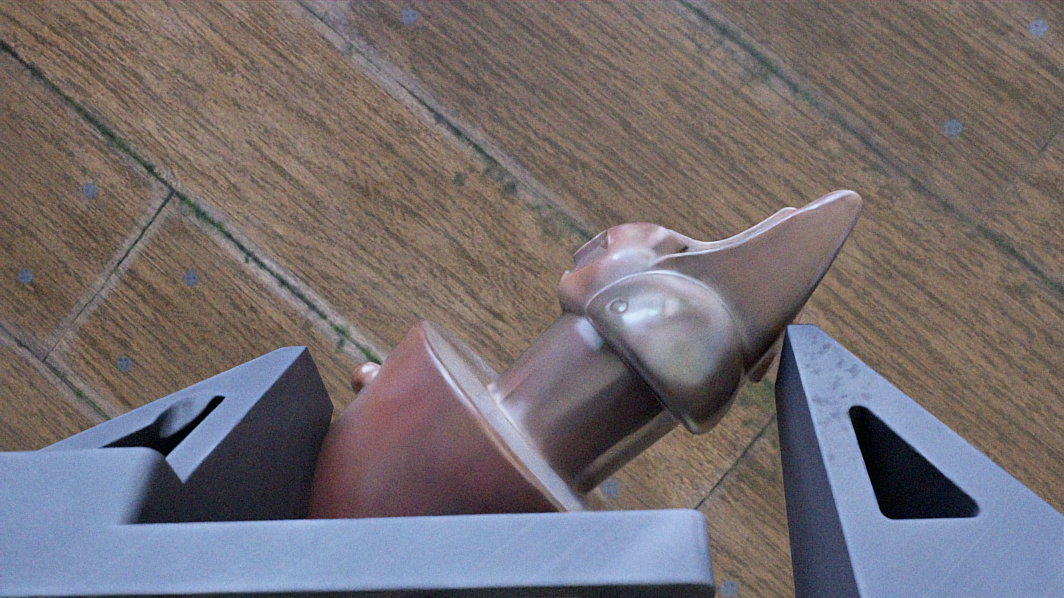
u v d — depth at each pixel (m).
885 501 0.118
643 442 0.137
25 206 0.366
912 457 0.109
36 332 0.365
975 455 0.106
